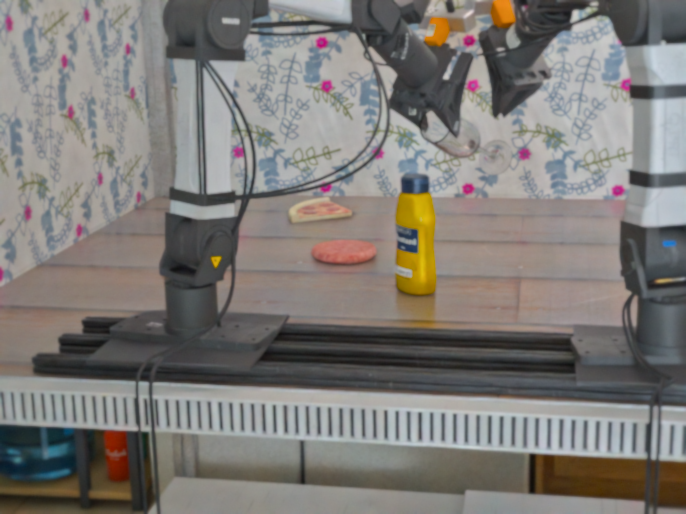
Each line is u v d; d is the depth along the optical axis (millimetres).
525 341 1345
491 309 1516
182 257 1325
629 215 1236
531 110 2191
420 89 1548
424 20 1594
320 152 2290
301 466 2609
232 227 1326
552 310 1506
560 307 1518
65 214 1909
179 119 1303
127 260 1823
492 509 2059
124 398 1256
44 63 1817
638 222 1217
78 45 1946
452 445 1193
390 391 1231
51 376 1302
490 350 1294
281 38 2245
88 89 1993
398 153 2261
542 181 2222
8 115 1700
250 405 1227
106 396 1255
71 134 1926
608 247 1833
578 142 2190
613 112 2163
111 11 2089
